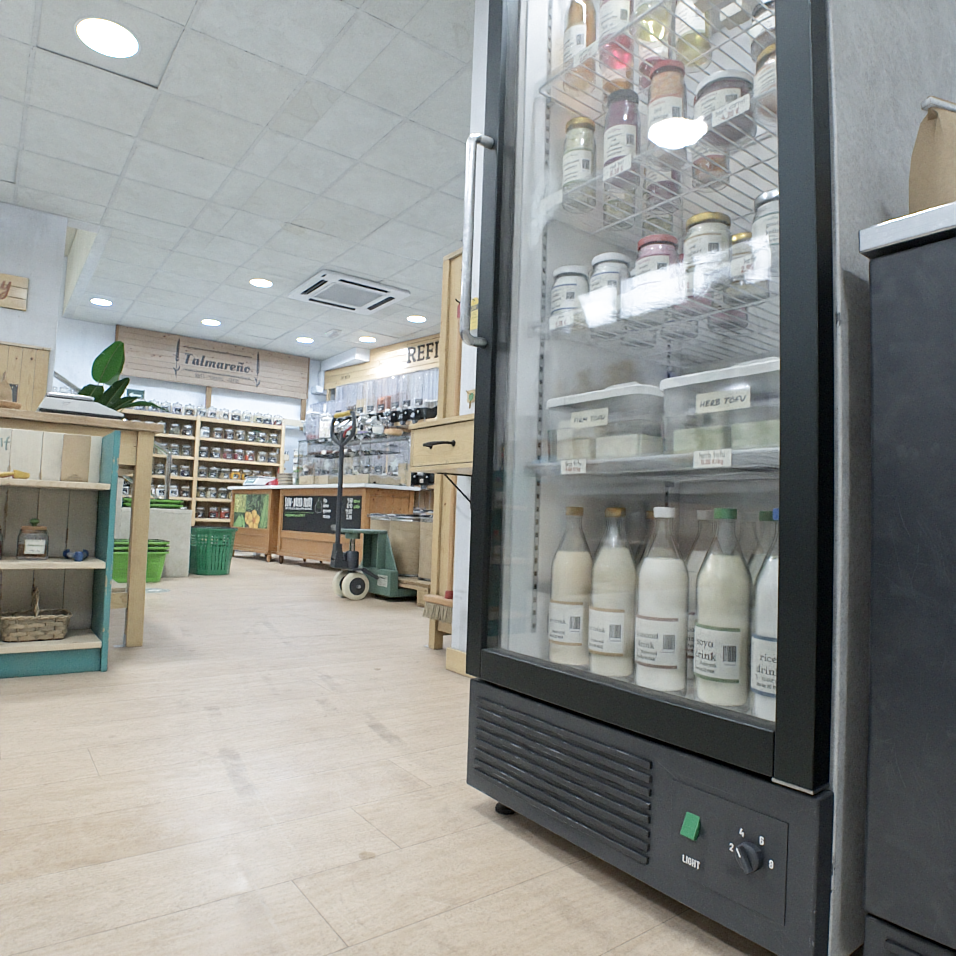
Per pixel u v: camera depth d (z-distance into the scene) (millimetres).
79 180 4573
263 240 5570
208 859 1028
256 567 6558
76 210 5050
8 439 2270
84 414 2556
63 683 2009
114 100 3644
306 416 9808
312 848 1081
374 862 1045
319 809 1230
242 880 973
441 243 5534
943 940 657
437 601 2685
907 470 721
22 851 1014
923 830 682
